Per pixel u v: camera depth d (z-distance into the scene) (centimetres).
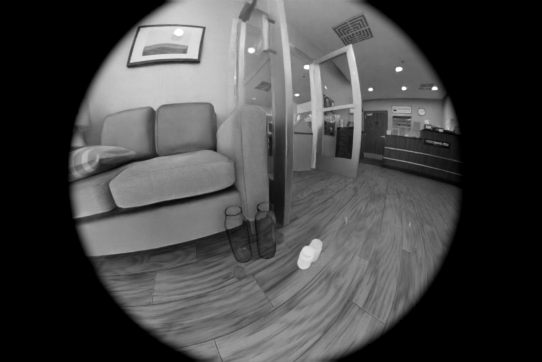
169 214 25.5
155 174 20.0
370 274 22.5
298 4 48.0
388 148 174.9
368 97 279.7
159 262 27.7
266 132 37.0
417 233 26.9
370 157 354.9
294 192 100.6
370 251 31.9
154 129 46.2
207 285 25.2
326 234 48.7
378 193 81.9
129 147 35.2
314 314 16.2
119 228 15.4
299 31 98.1
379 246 32.3
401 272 16.3
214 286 25.4
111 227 13.5
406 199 60.5
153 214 22.5
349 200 78.4
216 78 76.0
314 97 156.4
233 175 33.1
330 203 77.4
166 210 25.0
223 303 20.2
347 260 31.9
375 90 218.0
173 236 26.8
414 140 116.4
